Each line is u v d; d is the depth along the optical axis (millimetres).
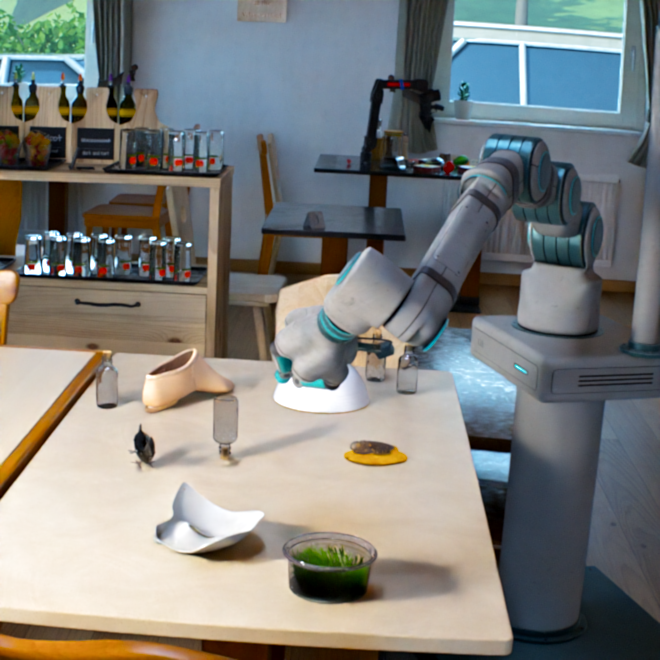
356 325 1651
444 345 4081
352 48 7226
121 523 1704
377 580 1565
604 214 7288
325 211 4799
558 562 2334
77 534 1656
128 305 4141
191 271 4400
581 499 2317
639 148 7221
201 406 2258
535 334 2242
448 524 1759
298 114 7327
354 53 7233
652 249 2088
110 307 4182
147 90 4324
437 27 7105
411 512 1799
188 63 7281
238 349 5691
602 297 7283
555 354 2105
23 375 2347
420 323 1609
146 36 7252
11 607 1431
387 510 1803
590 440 2294
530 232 2244
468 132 7313
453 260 1688
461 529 1743
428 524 1756
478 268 6771
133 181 4075
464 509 1819
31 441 1978
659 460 4404
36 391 2249
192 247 4939
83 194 7483
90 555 1592
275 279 4970
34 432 2023
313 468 1965
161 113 7355
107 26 7158
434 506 1826
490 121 7296
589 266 2248
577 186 2077
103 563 1570
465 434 2169
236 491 1849
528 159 1880
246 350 5681
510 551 2374
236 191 7446
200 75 7295
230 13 7204
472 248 1719
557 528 2317
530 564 2344
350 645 1423
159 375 2197
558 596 2352
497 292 7268
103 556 1592
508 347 2212
